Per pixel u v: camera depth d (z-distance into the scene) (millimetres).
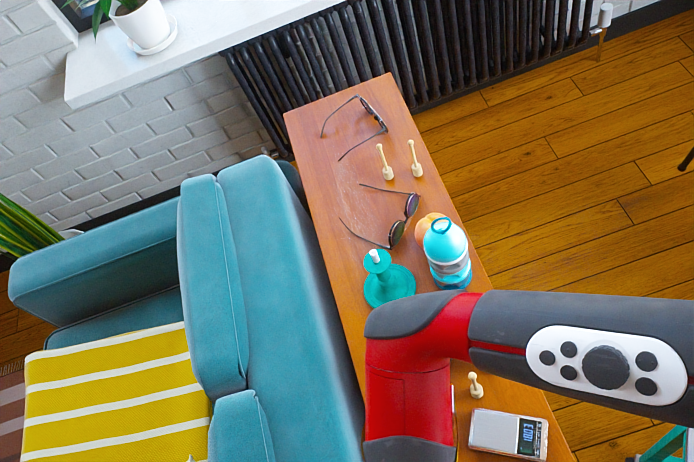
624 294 1664
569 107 2063
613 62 2117
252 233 1152
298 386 956
